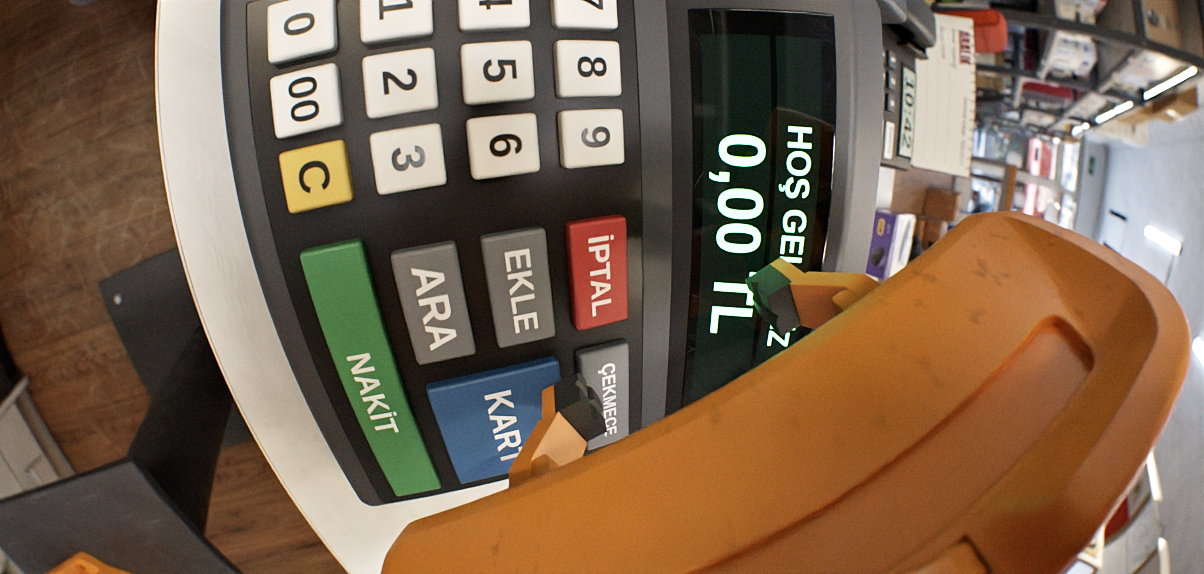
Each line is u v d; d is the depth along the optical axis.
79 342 0.399
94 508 0.116
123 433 0.489
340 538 0.168
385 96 0.095
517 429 0.148
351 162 0.101
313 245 0.104
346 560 0.173
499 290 0.127
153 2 0.347
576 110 0.117
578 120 0.118
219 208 0.107
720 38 0.116
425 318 0.121
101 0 0.253
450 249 0.117
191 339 0.537
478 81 0.103
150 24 0.363
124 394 0.491
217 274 0.112
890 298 0.074
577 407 0.122
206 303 0.111
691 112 0.131
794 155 0.124
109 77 0.339
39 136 0.244
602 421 0.130
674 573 0.054
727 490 0.063
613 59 0.114
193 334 0.562
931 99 0.354
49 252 0.319
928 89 0.353
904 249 0.459
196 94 0.089
